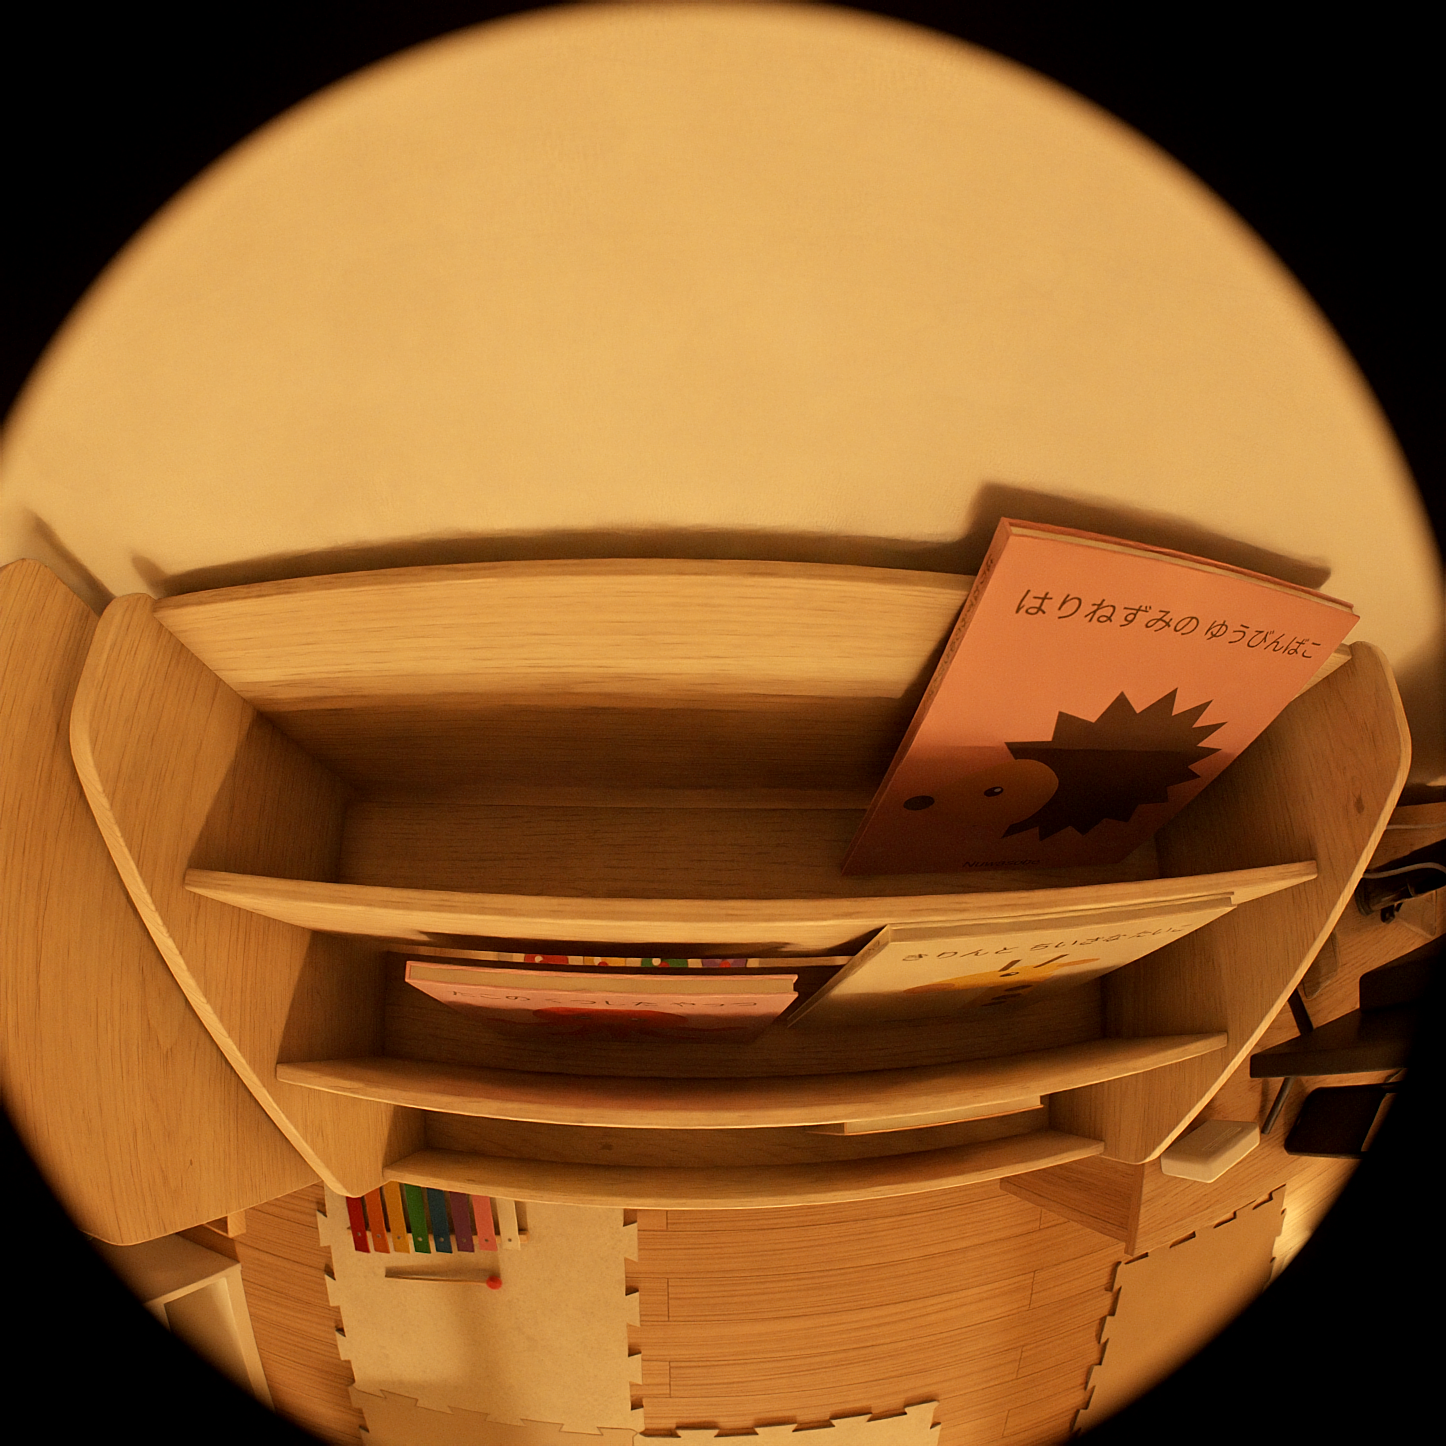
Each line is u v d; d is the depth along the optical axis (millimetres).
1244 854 332
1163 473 185
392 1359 647
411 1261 716
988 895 258
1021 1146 488
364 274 124
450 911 250
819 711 325
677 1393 665
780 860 428
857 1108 315
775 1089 393
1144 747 296
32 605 174
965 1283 727
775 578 226
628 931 272
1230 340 123
